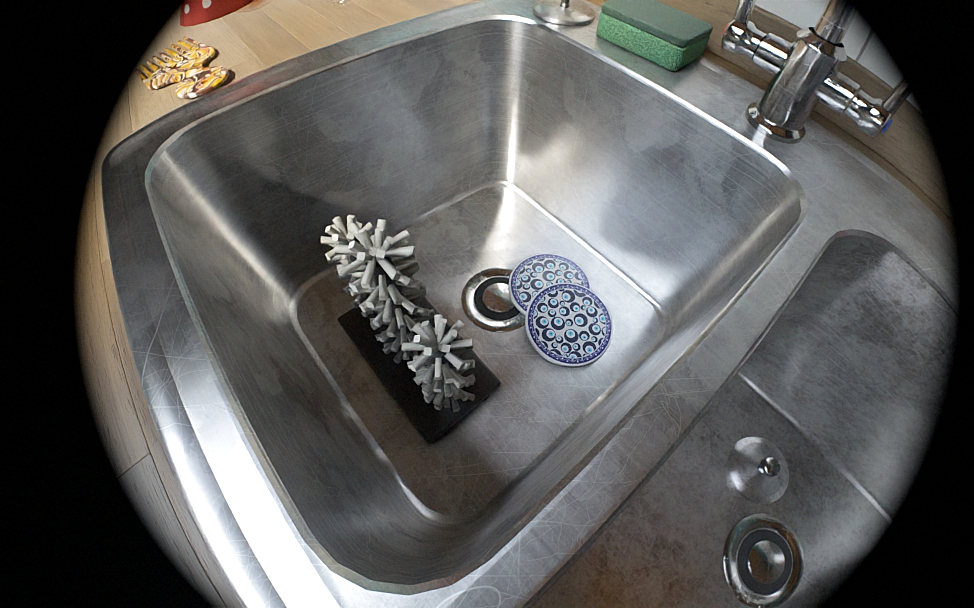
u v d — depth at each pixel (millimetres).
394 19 366
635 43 339
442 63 381
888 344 273
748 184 304
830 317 305
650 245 423
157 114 271
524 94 440
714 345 188
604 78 352
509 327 431
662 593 303
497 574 132
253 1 396
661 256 419
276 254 390
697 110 305
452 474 348
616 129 375
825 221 244
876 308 269
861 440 332
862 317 282
